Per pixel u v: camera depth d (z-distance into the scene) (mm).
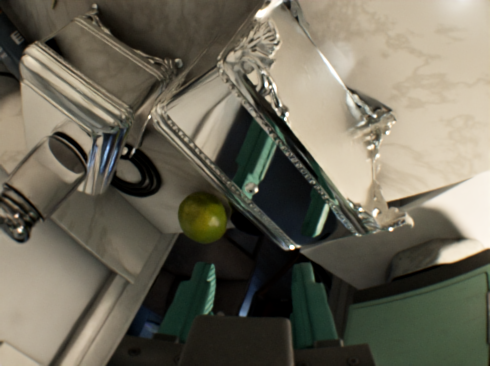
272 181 149
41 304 320
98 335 343
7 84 380
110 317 368
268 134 132
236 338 73
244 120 133
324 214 149
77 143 210
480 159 191
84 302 362
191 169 342
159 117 154
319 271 1804
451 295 261
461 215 314
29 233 173
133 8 246
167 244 495
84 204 405
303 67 167
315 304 120
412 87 189
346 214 141
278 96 119
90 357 320
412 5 160
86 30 234
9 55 294
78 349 311
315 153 134
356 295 413
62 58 204
